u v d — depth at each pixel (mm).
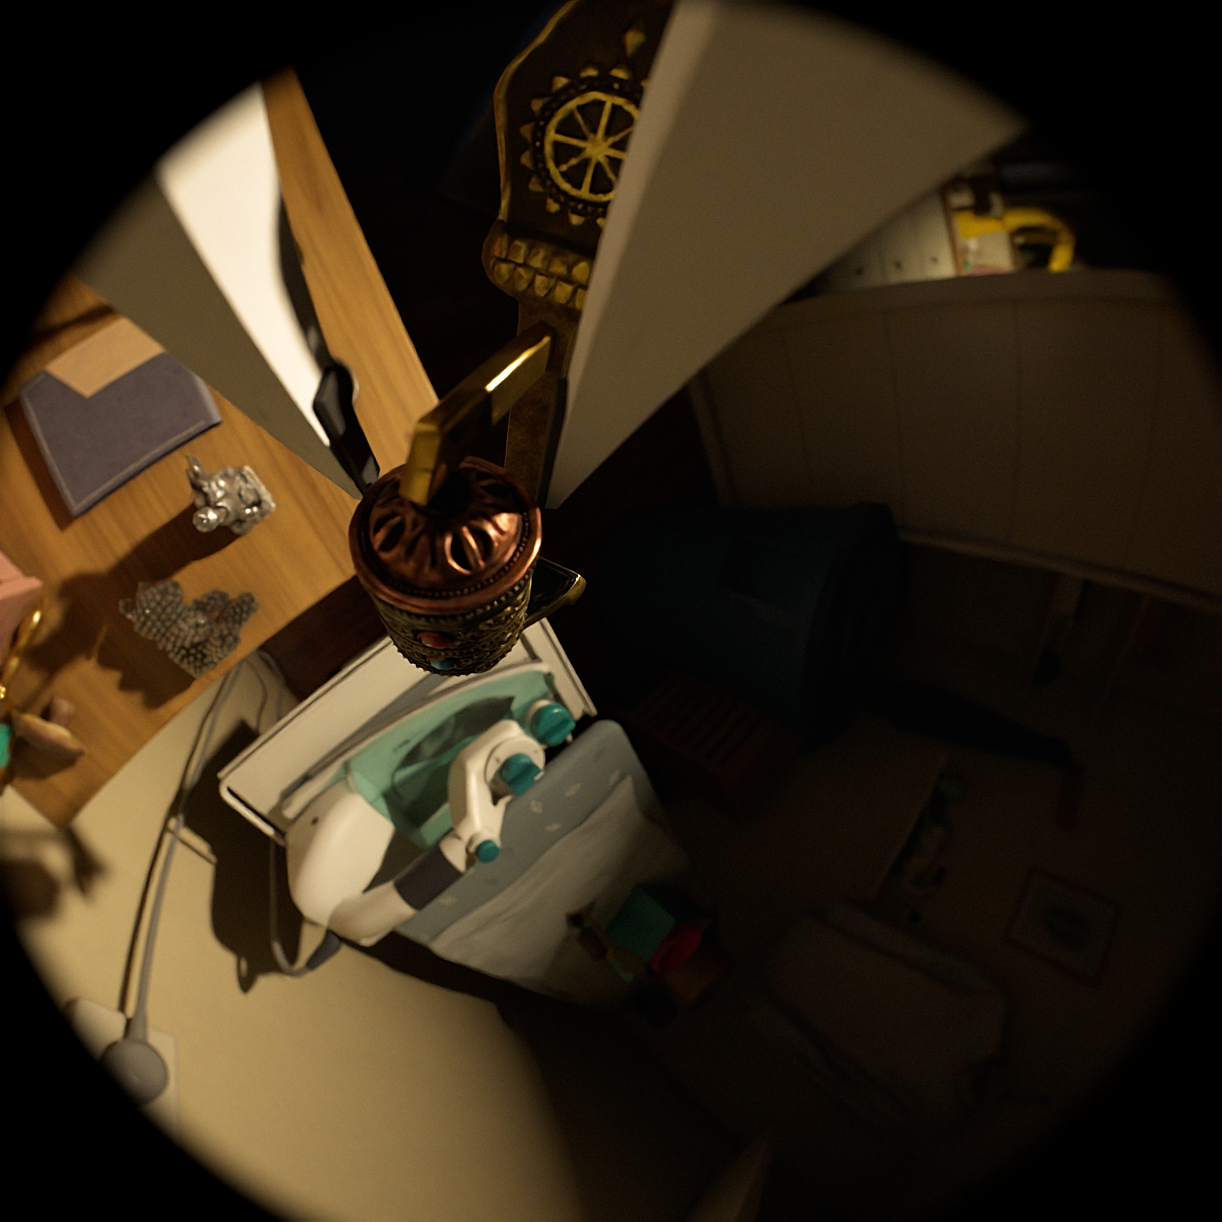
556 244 54
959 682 1665
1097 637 1207
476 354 1017
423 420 51
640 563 1315
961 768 1366
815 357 1090
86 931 119
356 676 304
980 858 1084
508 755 310
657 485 1570
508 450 100
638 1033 1072
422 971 520
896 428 1049
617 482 1452
